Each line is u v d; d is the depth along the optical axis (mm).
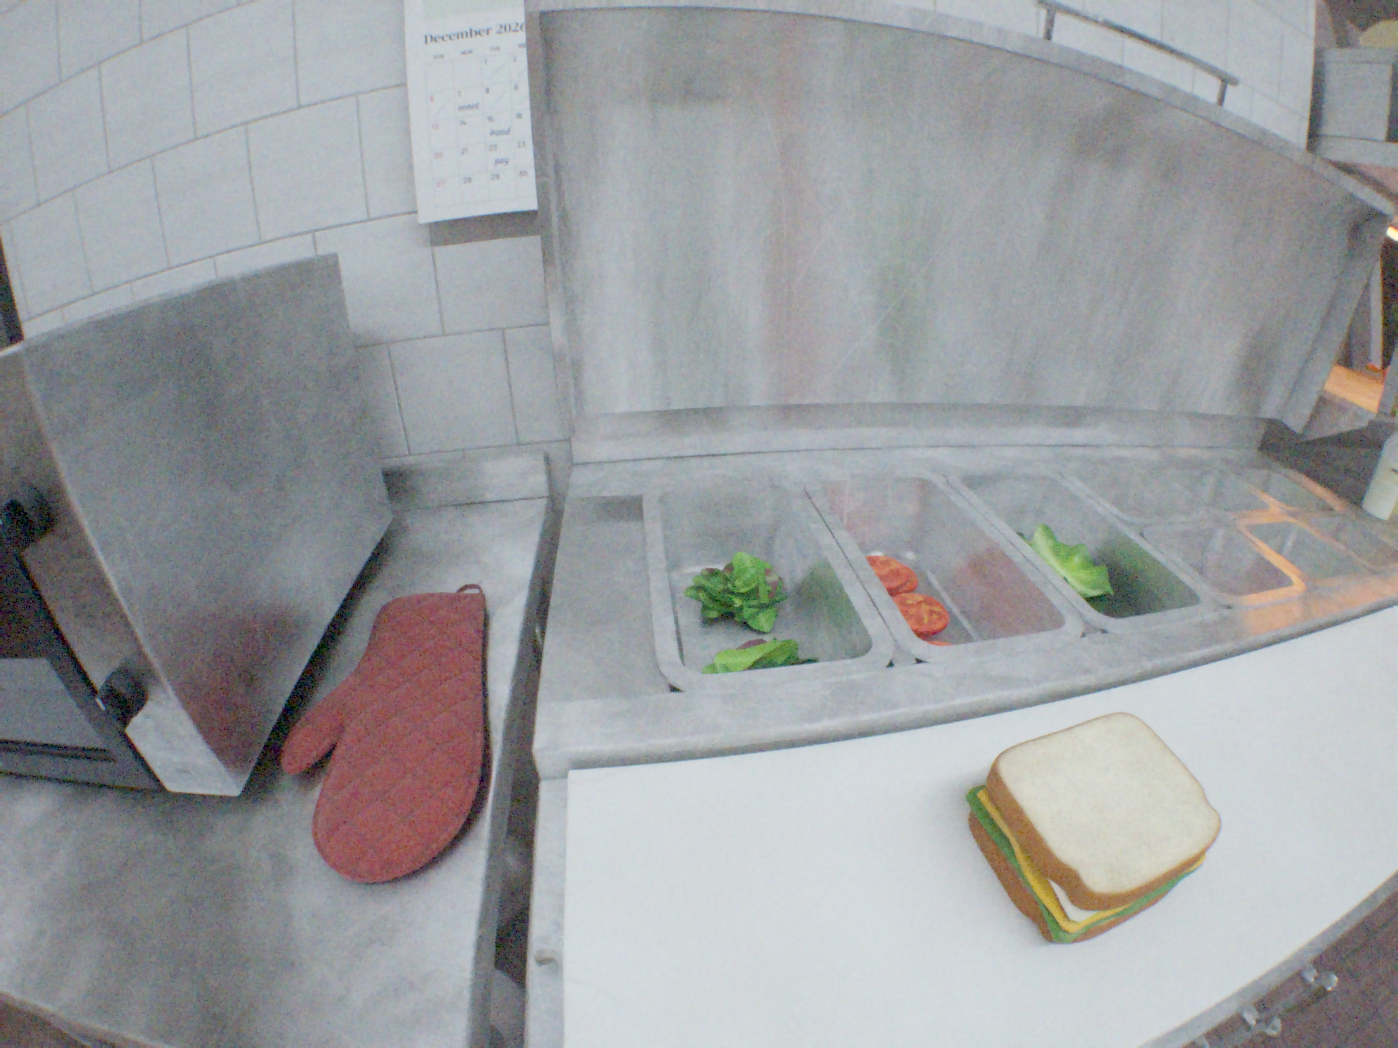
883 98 470
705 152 492
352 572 586
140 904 272
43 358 193
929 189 533
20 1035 570
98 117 427
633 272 562
